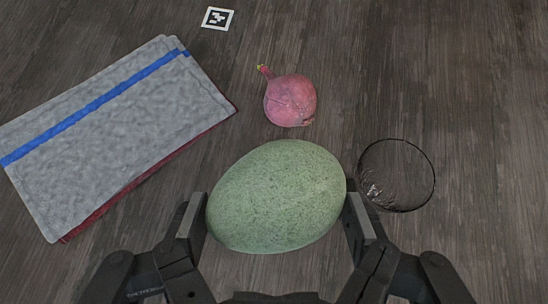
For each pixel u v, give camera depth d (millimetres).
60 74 467
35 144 407
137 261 127
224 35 497
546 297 359
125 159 400
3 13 509
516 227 388
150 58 459
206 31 499
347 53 485
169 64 456
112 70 451
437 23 509
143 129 416
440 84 466
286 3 523
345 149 425
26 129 415
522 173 414
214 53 483
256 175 143
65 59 477
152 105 430
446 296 107
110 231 382
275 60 479
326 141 429
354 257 144
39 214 373
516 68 477
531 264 372
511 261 373
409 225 388
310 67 475
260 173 144
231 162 417
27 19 505
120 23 504
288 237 143
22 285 359
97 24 503
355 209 151
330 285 361
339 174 156
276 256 373
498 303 356
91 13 512
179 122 420
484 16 516
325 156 156
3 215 388
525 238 383
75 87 440
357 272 110
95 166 396
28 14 509
